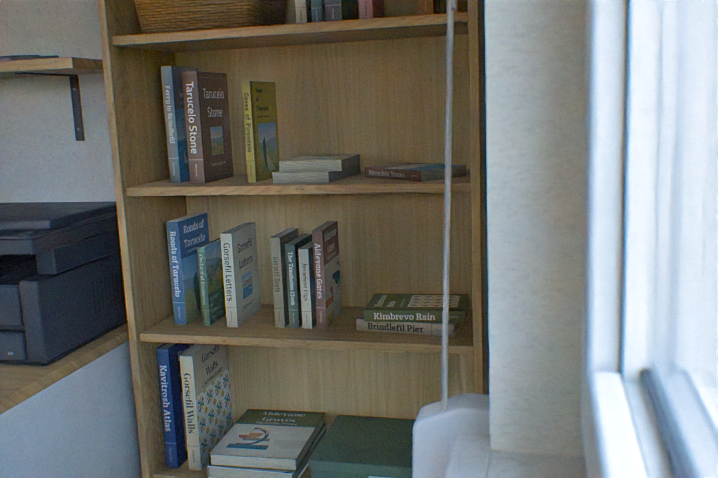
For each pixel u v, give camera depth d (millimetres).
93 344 1688
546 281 544
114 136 1567
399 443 1677
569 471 538
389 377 1817
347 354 1833
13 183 2012
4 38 1942
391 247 1759
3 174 2015
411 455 1617
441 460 658
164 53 1756
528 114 527
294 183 1541
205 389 1742
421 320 1562
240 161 1811
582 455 560
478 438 596
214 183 1611
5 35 1940
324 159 1566
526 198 537
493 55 525
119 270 1797
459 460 561
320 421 1834
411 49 1668
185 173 1676
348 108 1725
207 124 1629
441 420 651
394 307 1591
